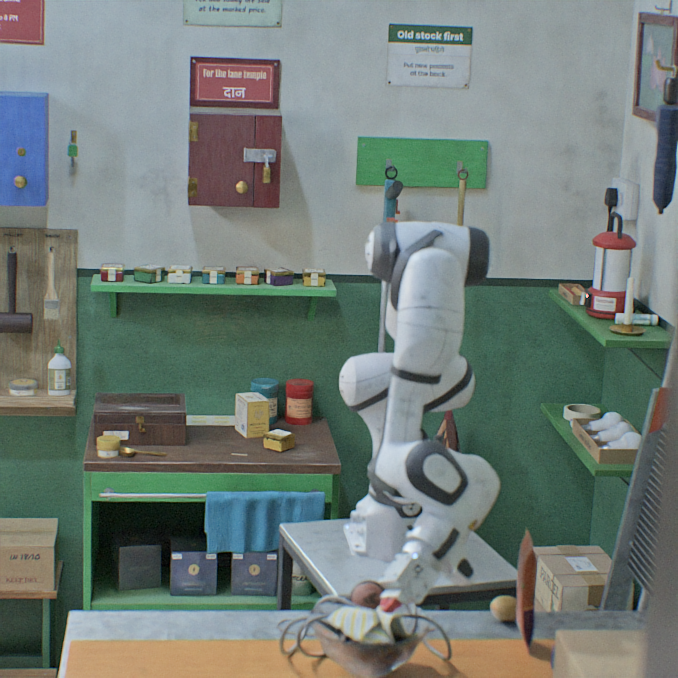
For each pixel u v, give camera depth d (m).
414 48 3.849
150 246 3.900
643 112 3.697
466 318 4.025
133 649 2.575
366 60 3.846
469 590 2.881
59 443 3.994
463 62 3.869
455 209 3.955
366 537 2.981
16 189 3.719
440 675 2.529
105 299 3.919
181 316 3.949
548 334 4.057
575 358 4.079
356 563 2.949
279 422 3.973
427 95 3.881
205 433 3.853
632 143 3.875
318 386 4.027
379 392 2.889
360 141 3.875
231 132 3.689
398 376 2.607
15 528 3.907
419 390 2.644
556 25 3.873
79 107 3.804
